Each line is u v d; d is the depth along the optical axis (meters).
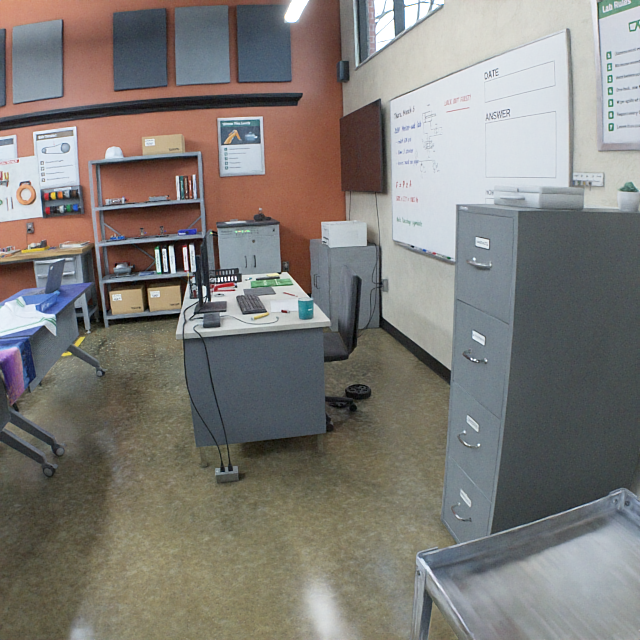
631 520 0.834
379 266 5.024
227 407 2.579
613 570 0.719
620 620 0.615
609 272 1.526
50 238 5.456
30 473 2.535
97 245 5.209
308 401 2.661
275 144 5.720
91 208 5.475
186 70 5.247
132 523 2.162
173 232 5.746
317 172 5.903
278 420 2.655
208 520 2.199
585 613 0.642
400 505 2.275
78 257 5.030
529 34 2.219
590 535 0.813
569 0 1.874
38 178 5.236
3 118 4.895
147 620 1.608
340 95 5.712
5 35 4.696
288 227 6.005
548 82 2.138
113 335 5.133
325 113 5.736
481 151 2.853
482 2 2.568
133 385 3.786
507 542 0.811
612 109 1.778
